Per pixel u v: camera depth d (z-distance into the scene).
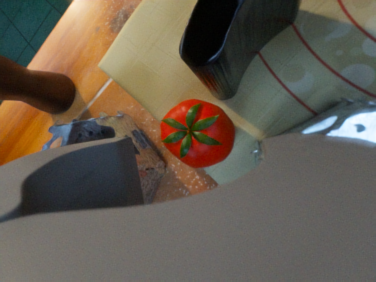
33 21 1.799
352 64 0.180
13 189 0.051
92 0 0.337
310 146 0.052
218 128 0.187
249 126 0.210
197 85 0.239
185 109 0.204
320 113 0.183
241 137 0.212
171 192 0.238
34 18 1.798
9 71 0.243
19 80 0.255
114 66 0.297
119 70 0.292
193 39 0.132
